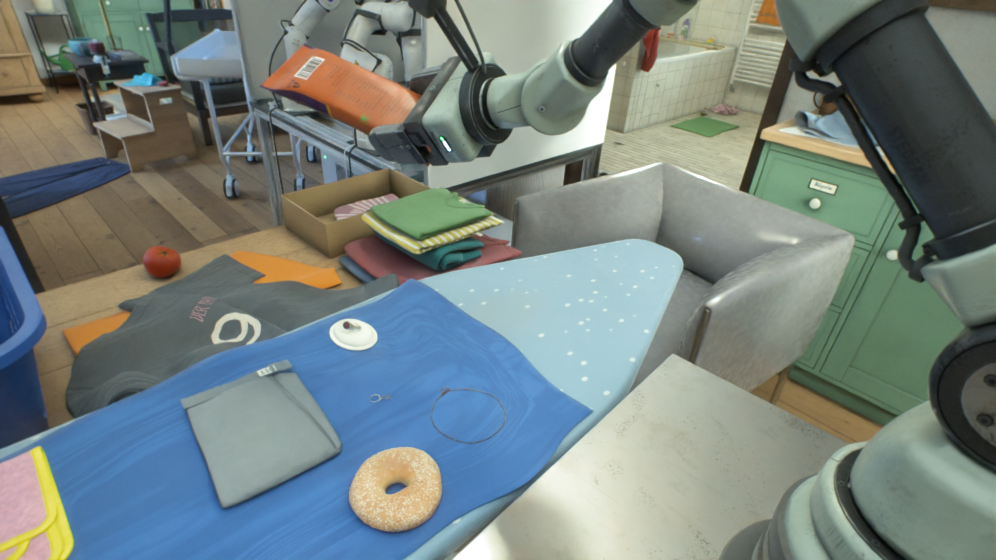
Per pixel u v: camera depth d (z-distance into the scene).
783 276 1.304
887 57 0.249
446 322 0.752
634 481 0.525
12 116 4.196
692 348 1.228
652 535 0.478
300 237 1.249
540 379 0.665
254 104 2.304
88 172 3.328
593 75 0.403
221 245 1.200
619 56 0.386
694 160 4.264
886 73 0.250
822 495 0.323
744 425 0.597
